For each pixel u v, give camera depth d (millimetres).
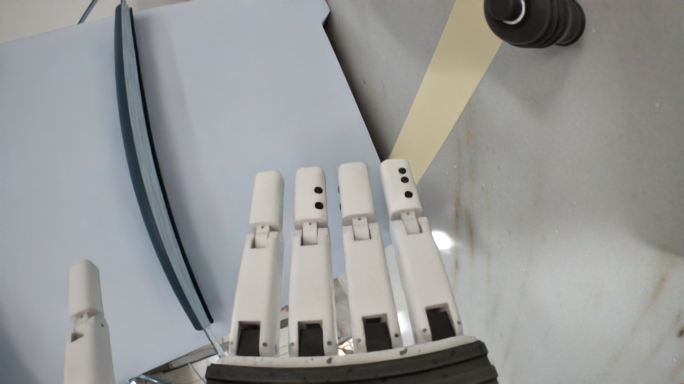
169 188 143
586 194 92
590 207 92
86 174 118
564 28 55
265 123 178
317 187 119
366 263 93
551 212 112
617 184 78
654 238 67
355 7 191
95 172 121
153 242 121
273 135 179
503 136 126
